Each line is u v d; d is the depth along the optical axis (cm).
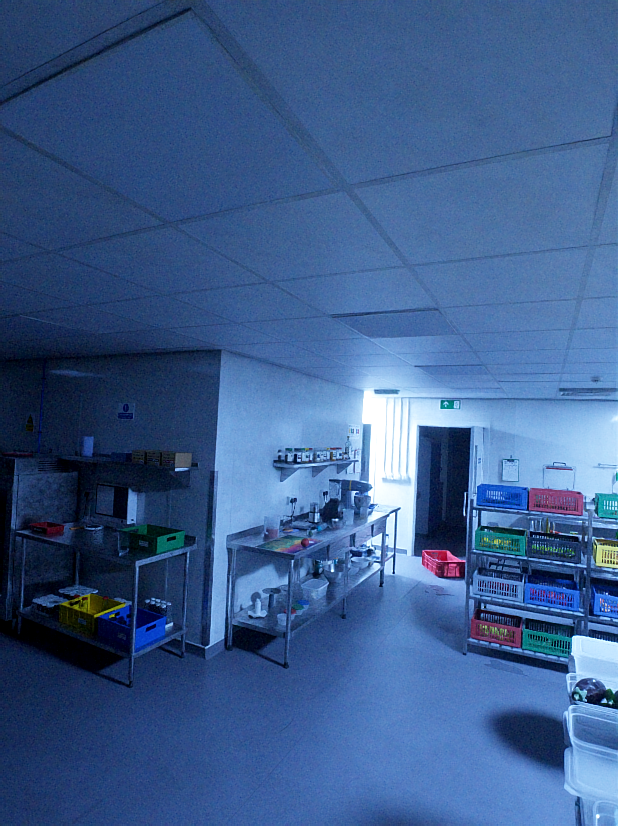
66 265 189.3
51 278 207.6
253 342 341.6
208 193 124.8
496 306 219.1
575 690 143.6
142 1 67.5
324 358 399.2
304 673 353.9
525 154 100.8
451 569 622.3
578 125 90.1
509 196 119.3
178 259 177.8
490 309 224.7
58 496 421.7
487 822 216.2
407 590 561.2
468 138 96.9
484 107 87.1
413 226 140.3
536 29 68.9
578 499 366.8
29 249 172.6
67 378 461.9
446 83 81.6
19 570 389.6
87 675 331.8
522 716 306.3
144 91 86.3
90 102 89.7
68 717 281.4
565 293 194.0
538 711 312.6
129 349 399.5
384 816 218.6
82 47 76.4
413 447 734.3
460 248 154.6
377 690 334.0
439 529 951.5
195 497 380.4
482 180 112.7
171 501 391.6
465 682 349.5
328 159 107.4
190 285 210.3
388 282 193.3
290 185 118.9
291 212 135.2
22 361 497.7
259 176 115.2
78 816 207.5
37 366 485.3
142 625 364.8
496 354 340.3
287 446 477.2
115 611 360.4
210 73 81.2
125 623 344.7
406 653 394.9
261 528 434.0
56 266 191.0
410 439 738.4
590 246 145.9
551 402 651.4
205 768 245.8
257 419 426.6
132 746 259.4
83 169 114.6
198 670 349.7
